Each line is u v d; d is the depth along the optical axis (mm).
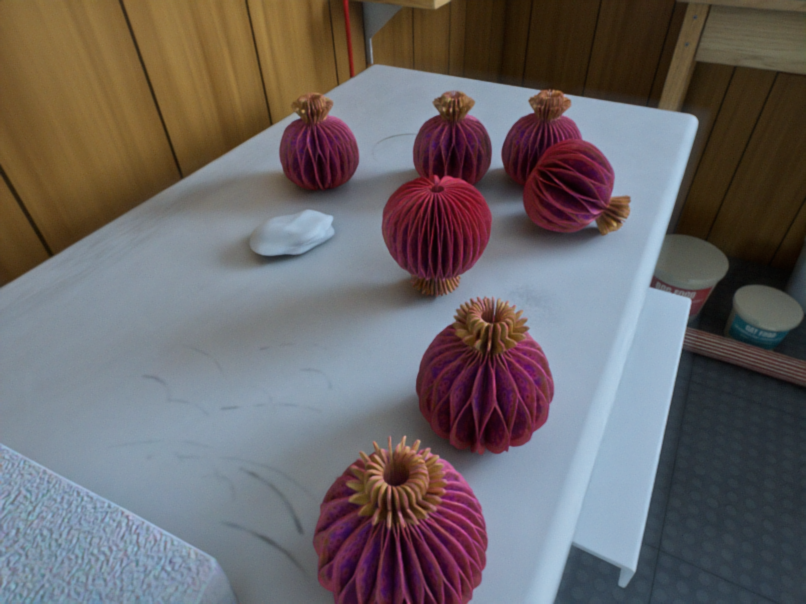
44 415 339
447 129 497
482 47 1599
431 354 297
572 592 1033
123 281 438
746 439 1277
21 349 383
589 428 323
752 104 1516
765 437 1280
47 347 384
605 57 1623
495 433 294
